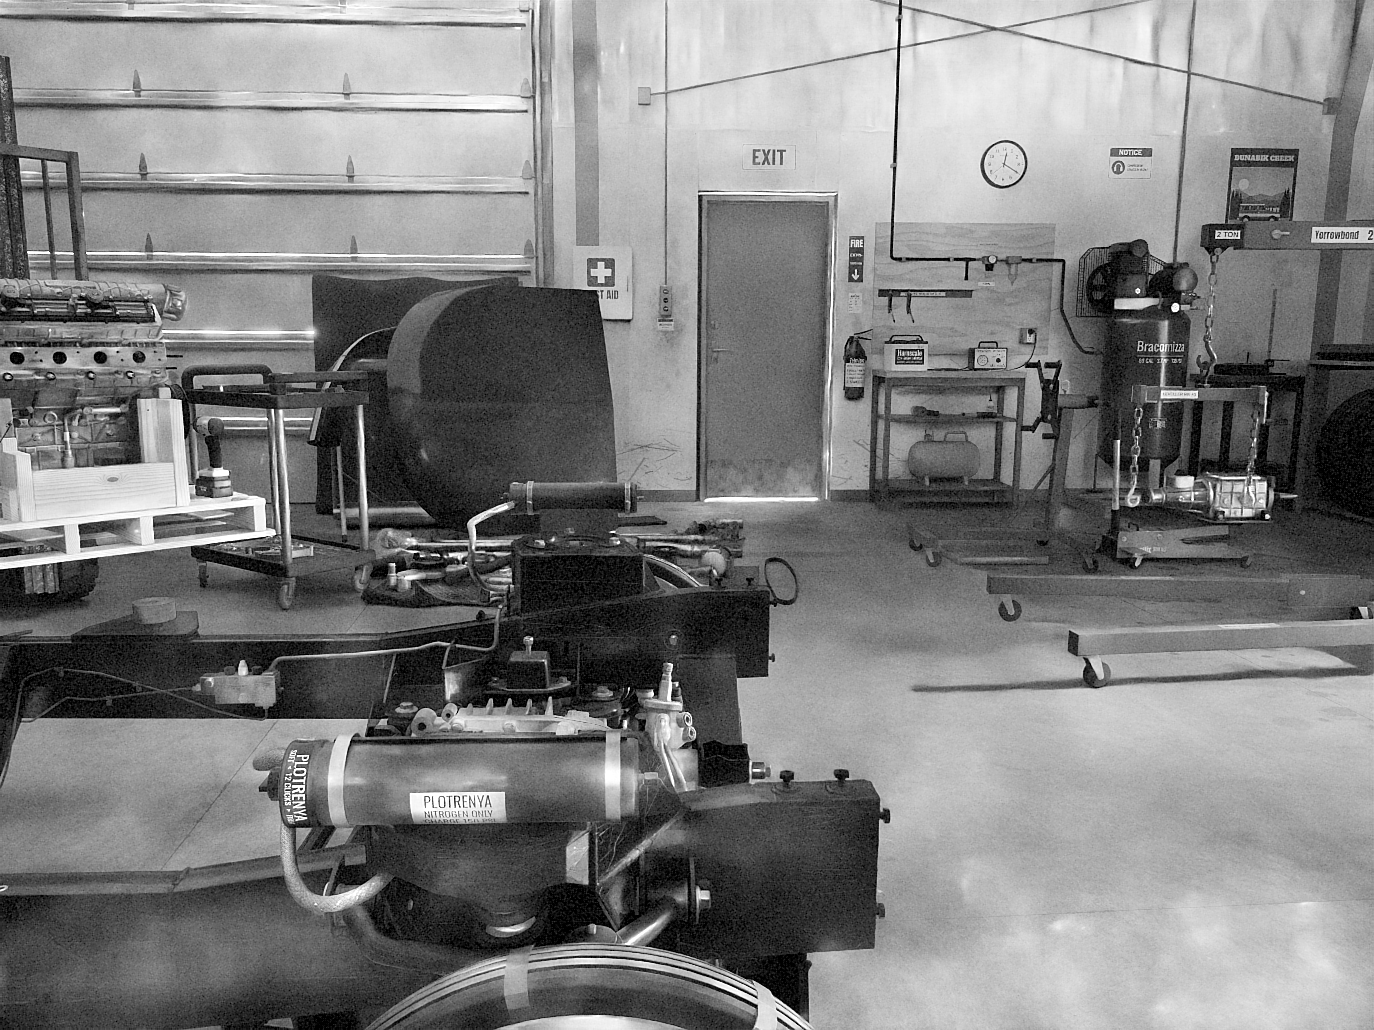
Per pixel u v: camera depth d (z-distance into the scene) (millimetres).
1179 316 6882
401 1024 945
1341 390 7637
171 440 3481
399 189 7007
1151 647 3559
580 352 6379
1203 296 7485
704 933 1335
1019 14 7122
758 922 1335
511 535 6195
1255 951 2039
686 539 5774
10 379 3244
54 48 6833
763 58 7105
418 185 7008
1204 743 3089
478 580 2541
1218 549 5563
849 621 4399
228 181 7007
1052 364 5344
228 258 7089
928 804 2676
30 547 4331
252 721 3227
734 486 7665
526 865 1032
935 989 1916
